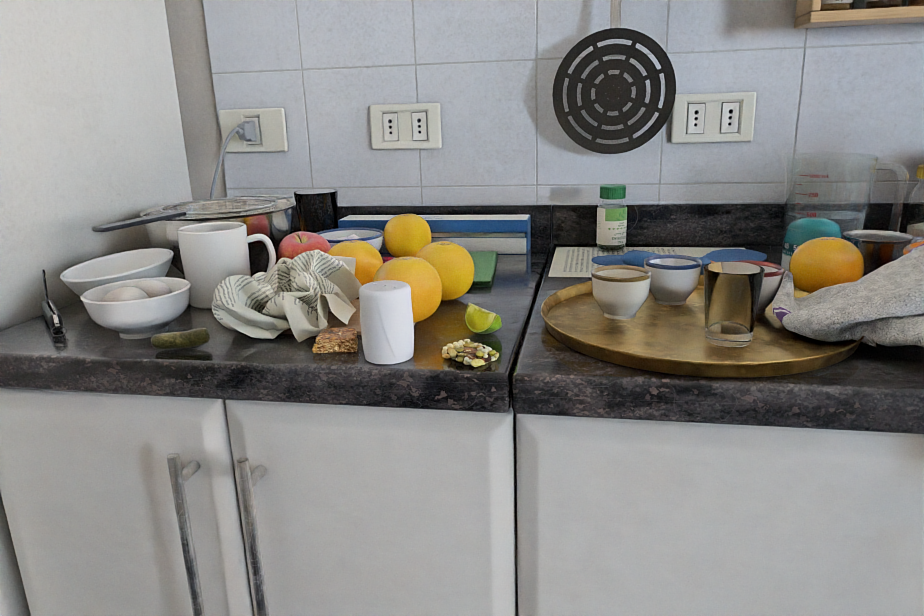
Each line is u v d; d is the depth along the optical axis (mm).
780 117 1078
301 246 926
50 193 908
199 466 729
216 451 725
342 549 728
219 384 674
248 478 679
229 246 836
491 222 1103
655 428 630
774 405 580
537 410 620
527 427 652
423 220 1077
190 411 716
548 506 669
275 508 729
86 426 744
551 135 1148
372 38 1156
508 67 1130
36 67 880
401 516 703
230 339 737
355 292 813
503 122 1156
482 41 1126
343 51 1171
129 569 791
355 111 1196
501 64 1131
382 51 1159
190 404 716
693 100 1085
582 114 1096
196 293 845
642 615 684
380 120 1184
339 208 1231
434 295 729
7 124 839
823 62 1045
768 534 635
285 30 1179
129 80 1056
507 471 671
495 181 1187
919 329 588
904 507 605
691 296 827
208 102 1248
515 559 713
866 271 889
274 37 1186
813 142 1079
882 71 1035
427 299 724
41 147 891
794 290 802
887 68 1032
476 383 624
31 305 881
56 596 824
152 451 737
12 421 760
